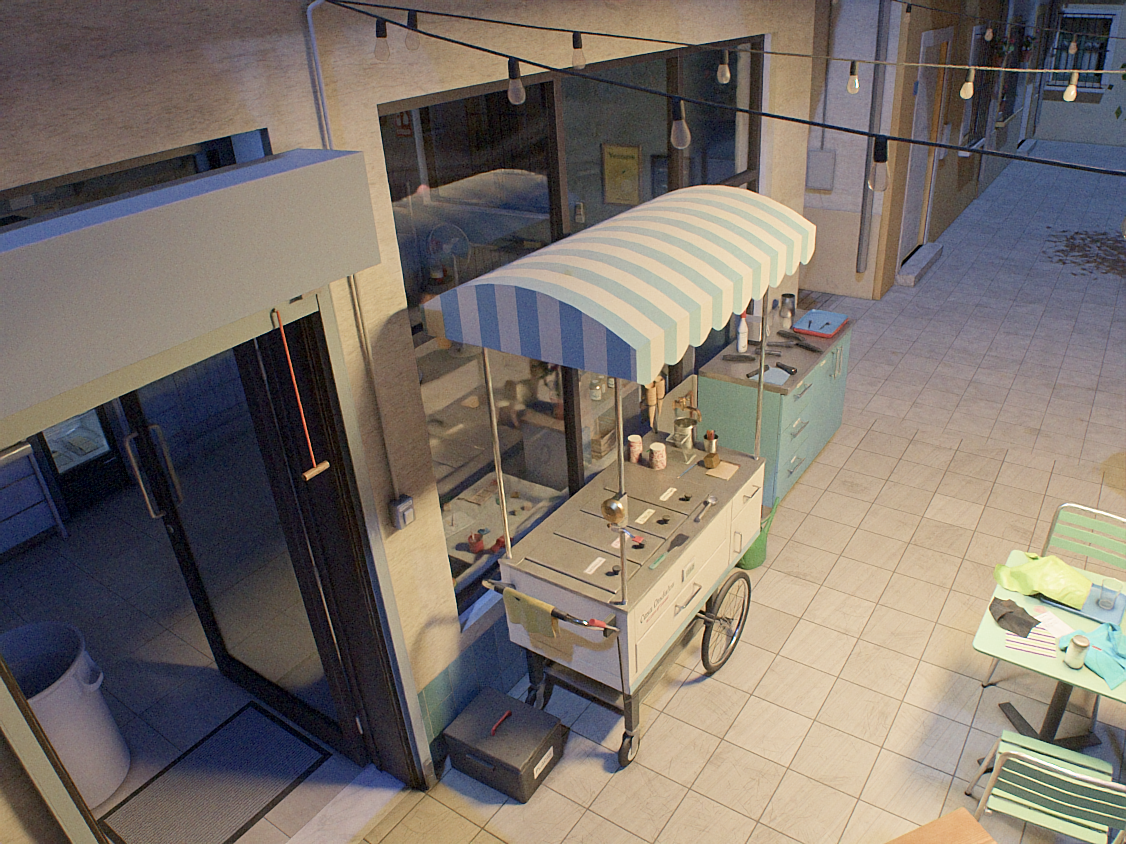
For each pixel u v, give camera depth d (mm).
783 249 3061
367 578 2872
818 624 4144
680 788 3346
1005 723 3495
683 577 3321
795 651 3987
